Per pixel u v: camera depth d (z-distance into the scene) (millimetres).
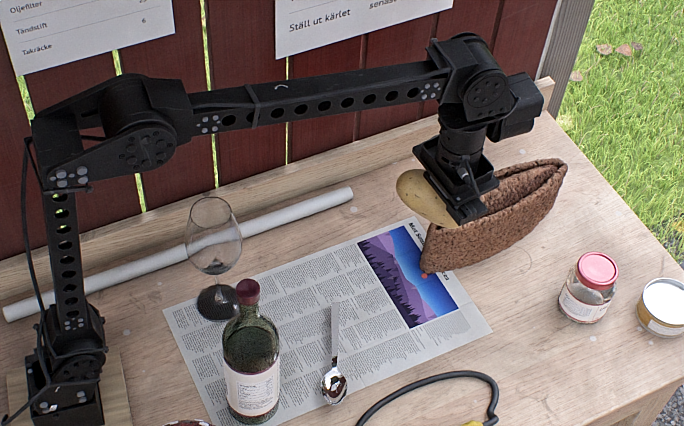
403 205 1612
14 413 1320
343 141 1593
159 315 1451
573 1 1635
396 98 1056
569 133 2836
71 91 1241
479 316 1479
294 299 1481
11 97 1203
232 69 1348
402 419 1363
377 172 1655
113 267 1501
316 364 1411
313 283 1501
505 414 1377
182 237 1545
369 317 1467
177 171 1454
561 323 1480
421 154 1235
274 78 1401
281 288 1492
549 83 1718
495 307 1492
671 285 1494
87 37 1184
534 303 1500
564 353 1446
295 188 1590
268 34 1330
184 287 1485
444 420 1366
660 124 2851
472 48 1082
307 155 1575
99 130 1316
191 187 1498
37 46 1159
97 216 1446
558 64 1757
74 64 1211
